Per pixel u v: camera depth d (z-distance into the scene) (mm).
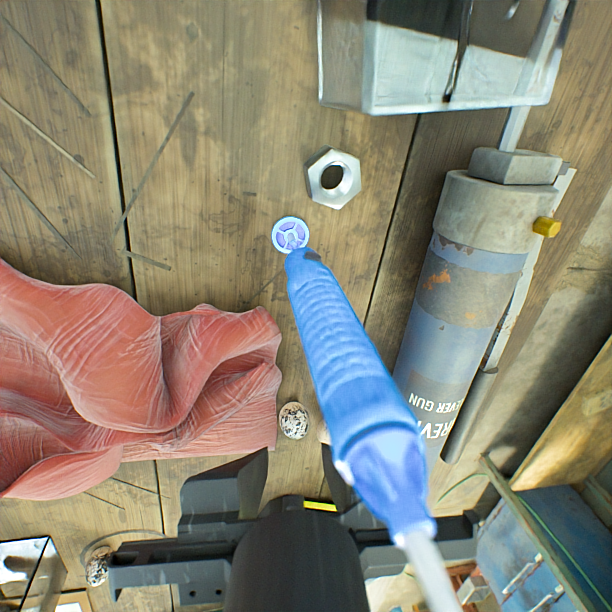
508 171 187
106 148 188
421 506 77
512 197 183
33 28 159
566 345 1695
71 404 258
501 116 218
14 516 322
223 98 186
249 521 163
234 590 127
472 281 211
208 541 168
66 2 156
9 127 175
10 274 195
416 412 271
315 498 399
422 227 248
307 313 136
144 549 165
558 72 211
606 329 1689
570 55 207
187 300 242
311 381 305
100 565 351
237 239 227
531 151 211
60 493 232
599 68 214
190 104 184
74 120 179
